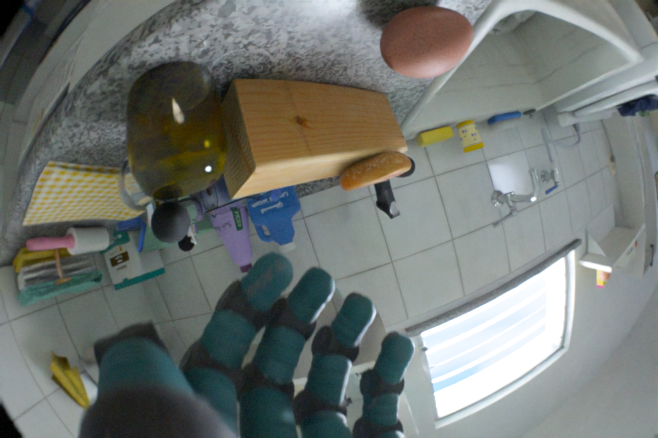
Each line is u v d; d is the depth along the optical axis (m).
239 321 0.063
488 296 0.663
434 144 0.662
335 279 0.678
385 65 0.220
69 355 0.253
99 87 0.086
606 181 0.669
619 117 0.529
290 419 0.053
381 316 0.684
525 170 0.667
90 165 0.155
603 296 0.703
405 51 0.132
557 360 0.713
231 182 0.215
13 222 0.092
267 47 0.143
